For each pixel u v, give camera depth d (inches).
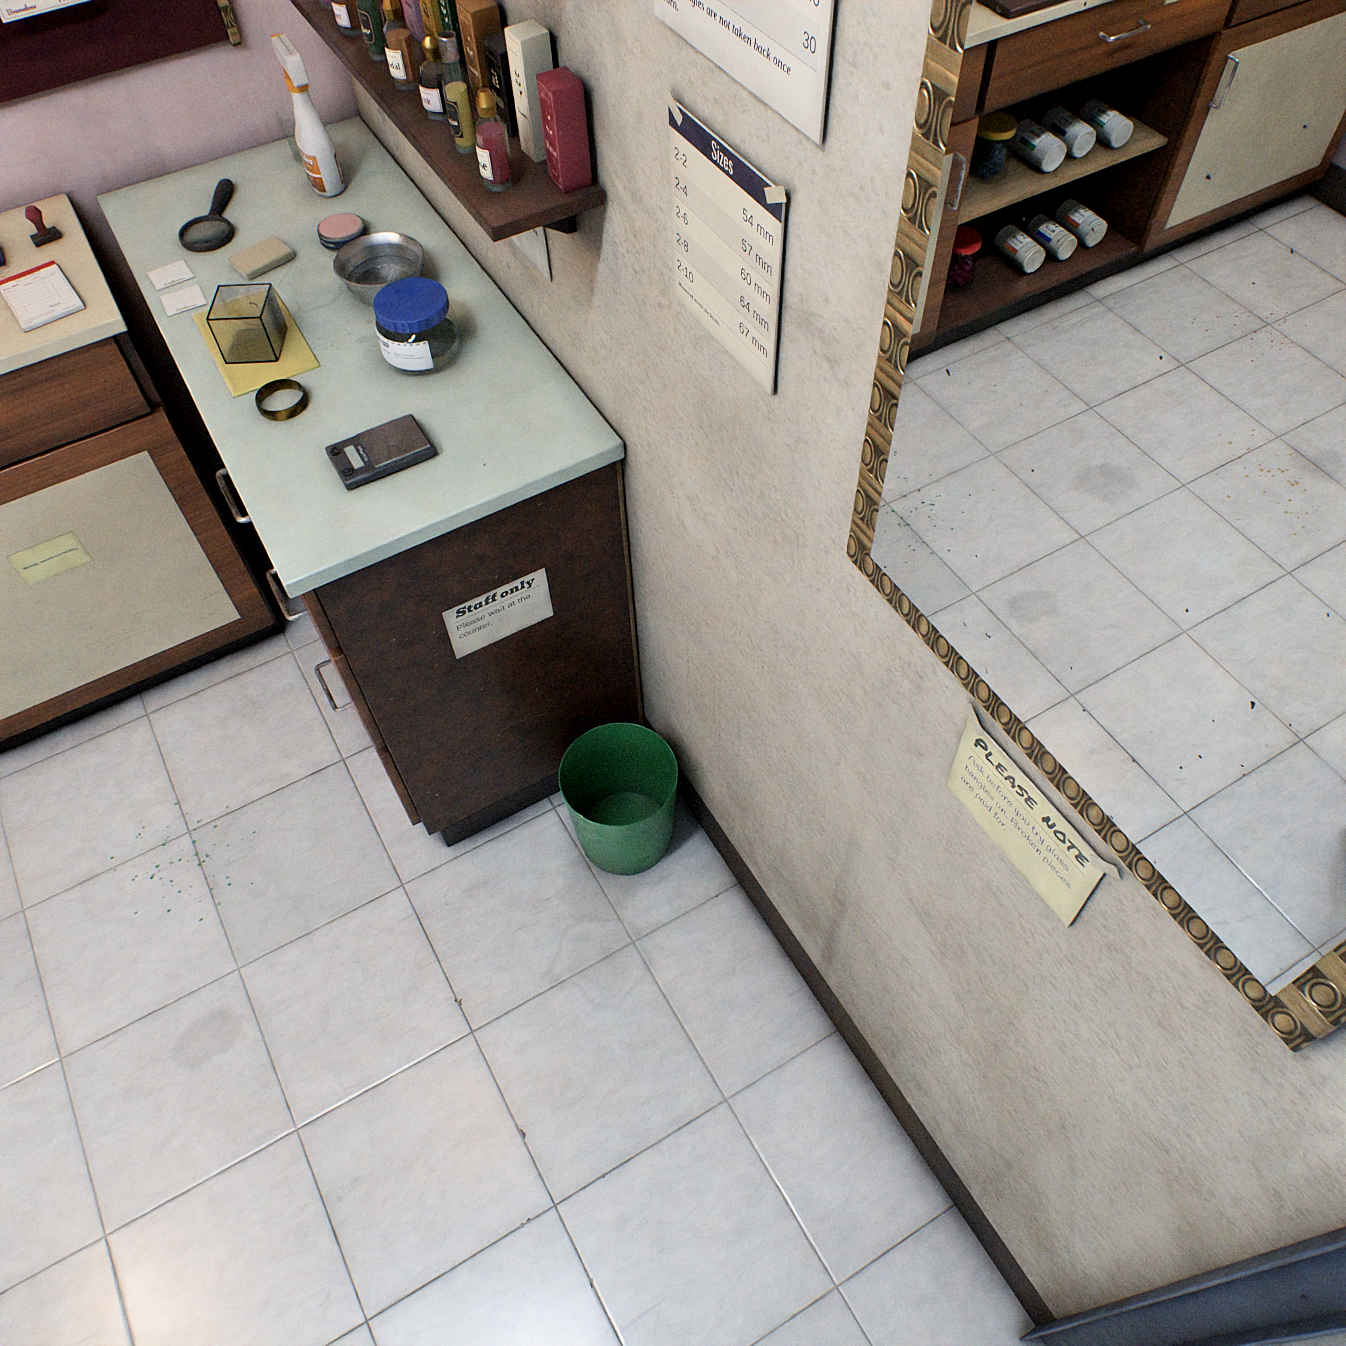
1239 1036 31.77
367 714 64.16
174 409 85.59
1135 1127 39.94
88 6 63.52
